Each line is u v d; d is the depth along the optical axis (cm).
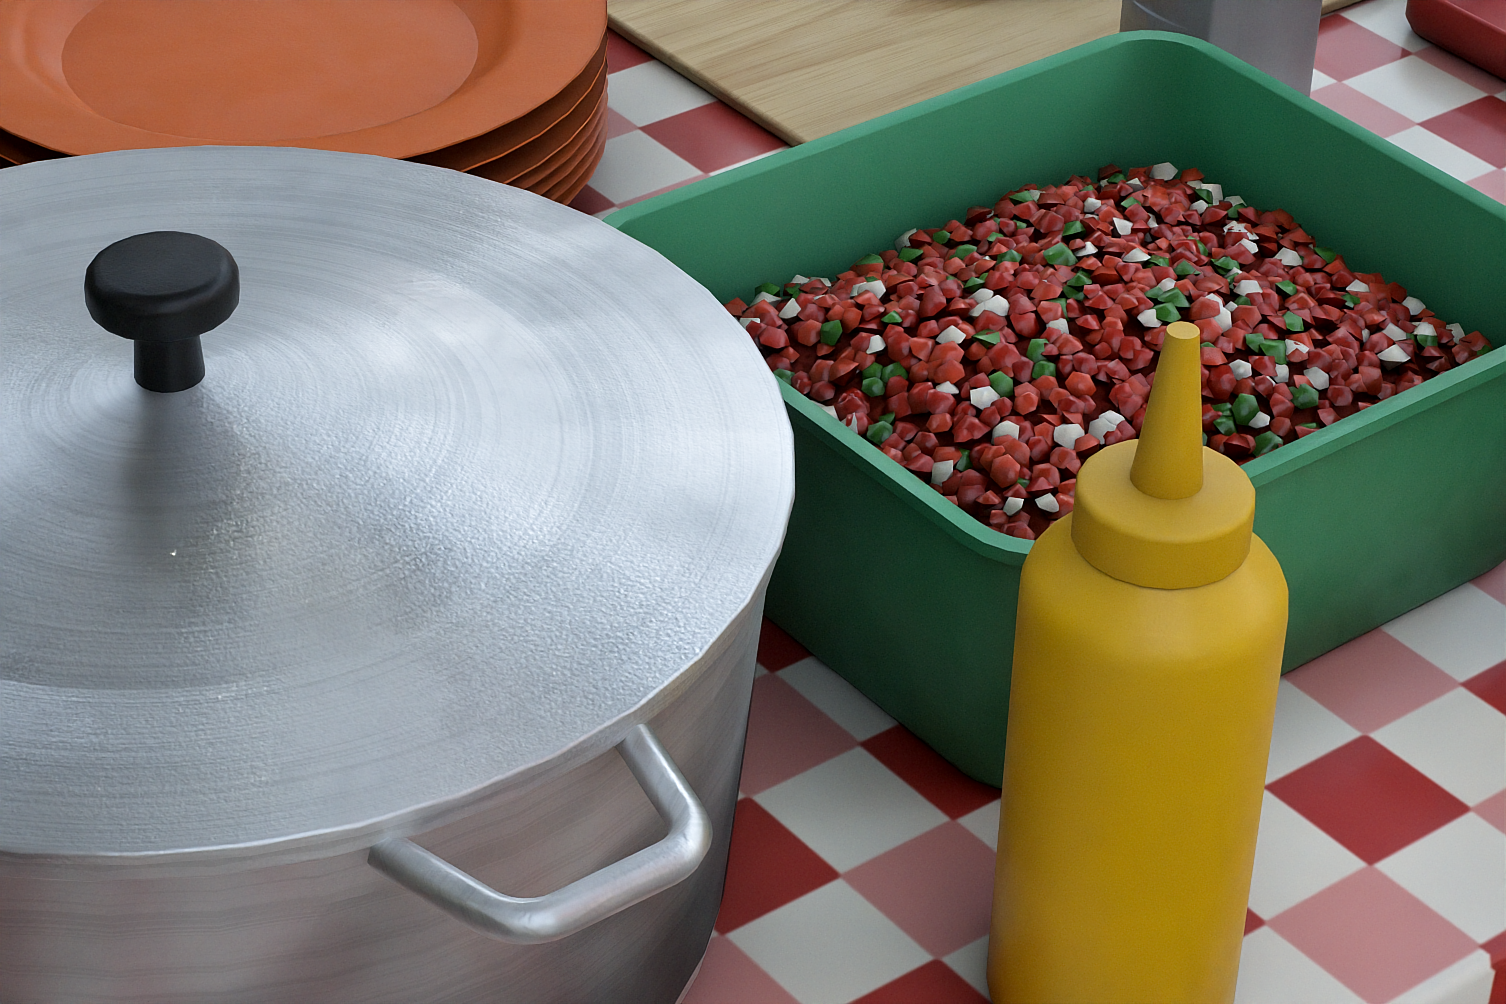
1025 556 83.9
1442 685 94.6
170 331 75.3
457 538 75.6
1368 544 93.1
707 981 84.3
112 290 75.4
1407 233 100.7
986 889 87.3
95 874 67.9
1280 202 104.5
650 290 85.0
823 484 90.0
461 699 71.6
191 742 70.2
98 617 72.8
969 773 90.3
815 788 90.4
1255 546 76.7
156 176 89.0
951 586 86.9
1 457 76.3
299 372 78.9
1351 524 91.9
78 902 68.8
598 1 113.7
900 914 86.5
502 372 81.1
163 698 71.3
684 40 123.3
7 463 76.2
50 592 73.3
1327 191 102.8
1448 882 87.9
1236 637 75.1
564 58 110.5
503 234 87.0
